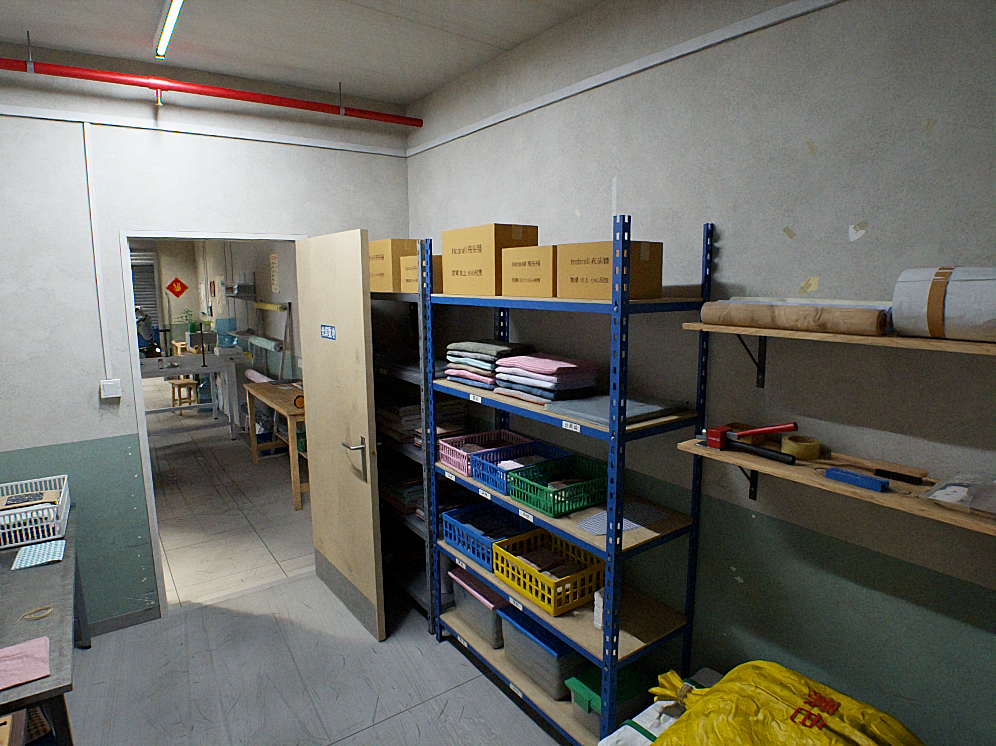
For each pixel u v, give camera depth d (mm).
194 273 10792
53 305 2656
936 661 1497
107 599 2926
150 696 2482
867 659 1647
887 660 1601
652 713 1767
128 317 2844
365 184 3494
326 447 3198
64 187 2625
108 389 2800
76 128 2622
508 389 2324
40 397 2666
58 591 1937
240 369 6911
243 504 4722
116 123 2698
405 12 2309
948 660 1473
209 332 9343
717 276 1947
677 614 2185
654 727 1709
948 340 1266
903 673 1568
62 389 2715
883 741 1336
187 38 2494
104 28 2349
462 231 2477
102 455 2847
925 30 1386
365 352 2680
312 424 3343
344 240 2738
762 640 1927
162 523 4331
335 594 3337
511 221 2833
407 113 3580
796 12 1620
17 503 2458
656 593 2296
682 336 2086
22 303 2583
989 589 1388
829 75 1587
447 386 2600
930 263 1437
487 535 2747
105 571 2908
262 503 4745
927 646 1513
